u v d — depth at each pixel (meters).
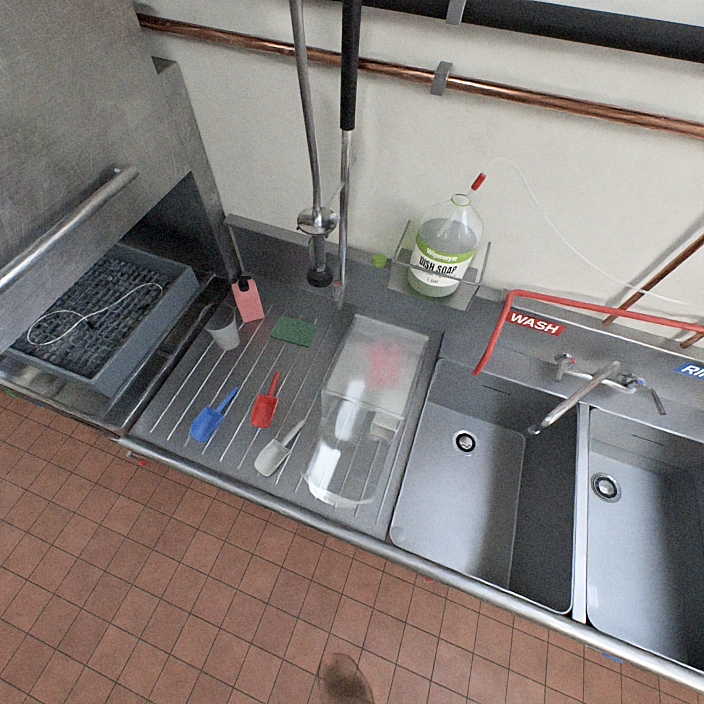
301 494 0.972
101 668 1.439
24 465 1.834
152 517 1.727
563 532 0.965
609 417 1.122
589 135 0.660
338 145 0.849
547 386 1.143
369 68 0.666
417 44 0.641
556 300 0.942
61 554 1.637
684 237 0.744
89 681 1.417
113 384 1.057
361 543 0.886
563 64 0.594
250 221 1.150
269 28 0.703
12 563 1.614
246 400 1.110
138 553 1.648
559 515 1.009
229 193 1.102
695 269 0.789
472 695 1.429
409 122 0.752
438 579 0.856
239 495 0.941
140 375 1.244
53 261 0.690
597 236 0.807
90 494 1.772
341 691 1.423
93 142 0.688
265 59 0.752
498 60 0.619
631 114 0.589
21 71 0.549
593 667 1.485
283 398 1.117
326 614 1.551
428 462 1.335
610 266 0.854
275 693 1.415
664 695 1.446
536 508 1.140
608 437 1.213
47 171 0.629
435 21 0.607
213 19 0.725
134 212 0.830
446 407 1.448
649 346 0.945
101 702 1.387
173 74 0.813
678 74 0.556
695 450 1.102
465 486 1.294
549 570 0.968
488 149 0.740
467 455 1.351
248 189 1.061
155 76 0.768
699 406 1.109
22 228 0.620
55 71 0.591
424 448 1.362
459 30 0.606
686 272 0.801
